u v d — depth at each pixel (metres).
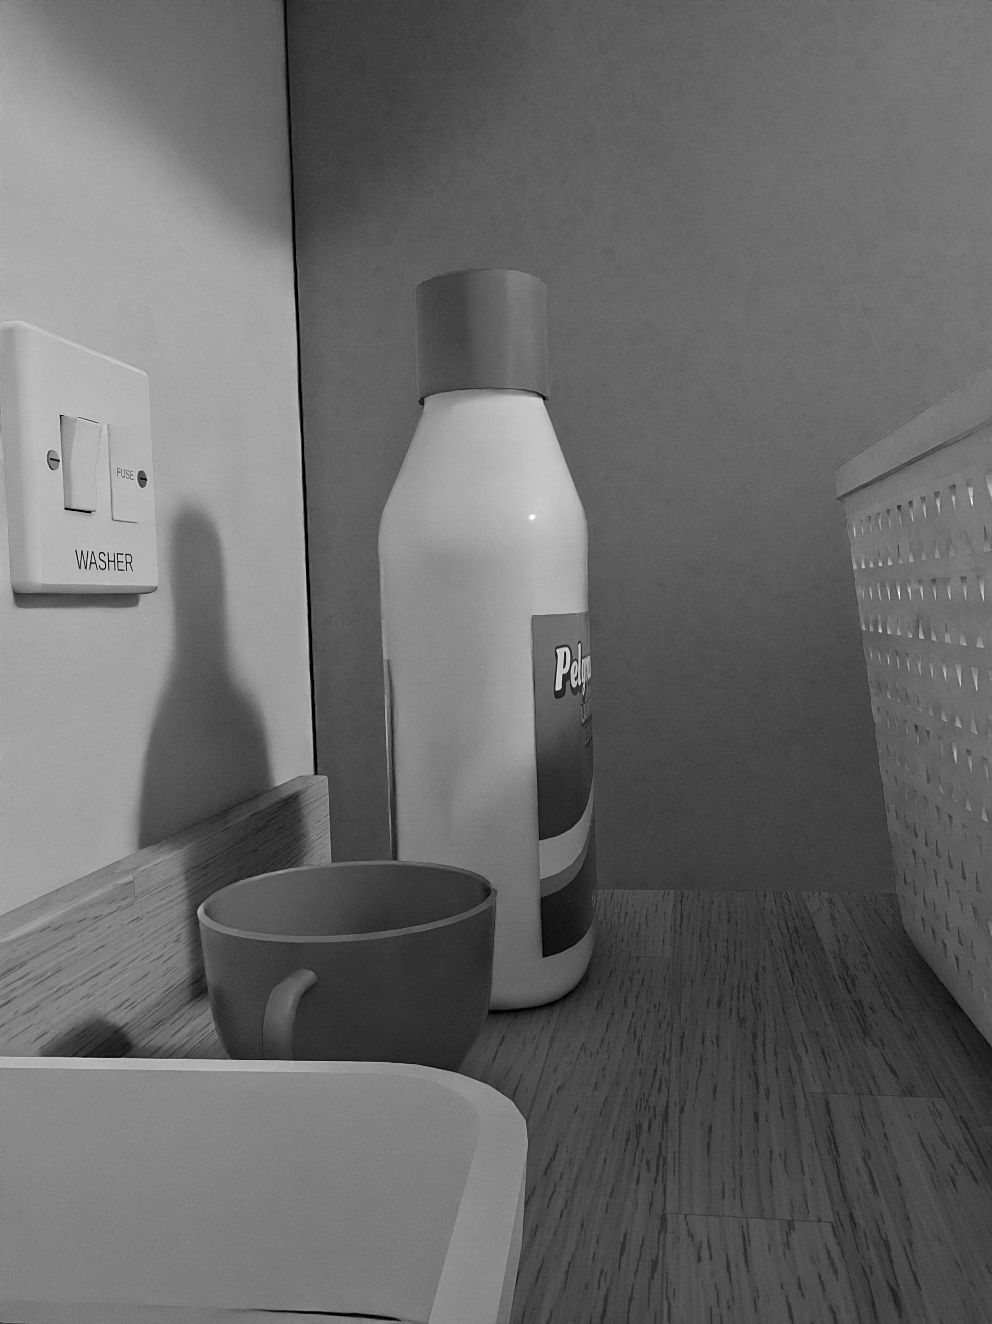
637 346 0.595
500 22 0.597
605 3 0.587
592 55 0.590
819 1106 0.327
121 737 0.422
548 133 0.596
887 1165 0.292
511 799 0.398
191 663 0.484
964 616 0.312
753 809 0.598
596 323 0.597
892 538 0.388
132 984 0.386
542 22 0.593
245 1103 0.145
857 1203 0.274
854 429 0.579
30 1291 0.147
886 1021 0.389
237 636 0.534
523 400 0.434
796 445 0.584
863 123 0.570
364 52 0.609
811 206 0.576
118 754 0.420
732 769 0.599
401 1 0.605
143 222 0.450
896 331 0.573
